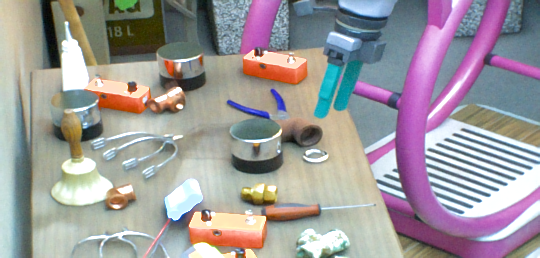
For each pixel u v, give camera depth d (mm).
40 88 2392
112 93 2303
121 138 2233
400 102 2491
